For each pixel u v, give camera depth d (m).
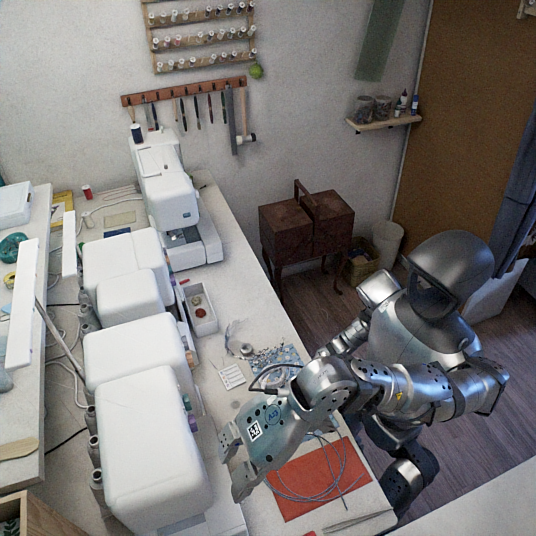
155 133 1.362
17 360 0.449
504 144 1.526
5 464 0.590
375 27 1.628
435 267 0.597
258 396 0.498
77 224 1.501
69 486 0.817
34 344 0.760
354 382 0.453
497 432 1.706
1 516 0.545
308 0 1.499
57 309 1.189
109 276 0.888
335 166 2.073
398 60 1.803
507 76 1.420
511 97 1.432
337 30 1.617
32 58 1.297
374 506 0.781
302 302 2.302
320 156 2.000
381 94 1.890
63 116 1.456
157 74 1.486
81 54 1.347
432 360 0.704
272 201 2.074
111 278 0.886
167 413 0.619
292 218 1.908
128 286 0.865
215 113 1.669
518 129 1.445
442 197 1.962
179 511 0.581
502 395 1.836
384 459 1.647
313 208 1.964
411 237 2.304
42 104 1.402
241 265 1.310
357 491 0.804
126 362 0.687
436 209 2.030
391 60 1.791
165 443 0.584
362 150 2.068
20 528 0.499
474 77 1.566
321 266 2.392
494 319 2.170
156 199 1.088
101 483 0.702
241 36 1.468
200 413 0.830
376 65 1.745
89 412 0.809
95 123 1.517
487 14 1.413
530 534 0.568
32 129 1.443
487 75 1.503
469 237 0.615
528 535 0.567
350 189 2.211
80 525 0.761
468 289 0.596
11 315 0.500
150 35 1.376
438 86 1.770
